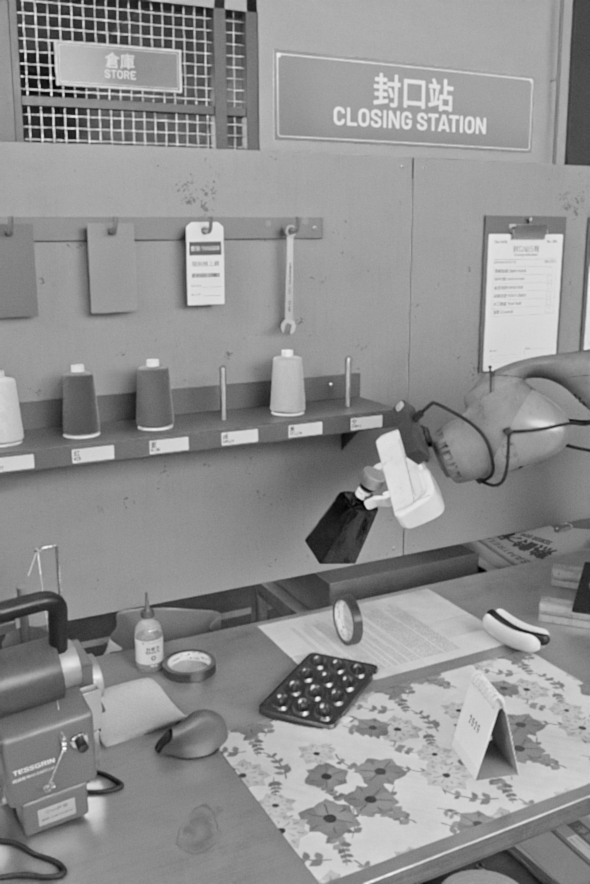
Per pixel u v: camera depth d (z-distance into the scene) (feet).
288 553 5.949
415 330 6.046
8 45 4.530
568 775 4.202
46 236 4.792
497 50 14.995
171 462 5.424
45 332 4.914
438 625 5.851
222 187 5.209
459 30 14.575
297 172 5.407
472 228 6.088
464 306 6.193
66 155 4.767
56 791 3.742
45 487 5.096
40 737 3.569
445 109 5.795
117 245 4.883
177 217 5.104
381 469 4.828
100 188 4.887
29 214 4.744
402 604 6.187
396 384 6.066
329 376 5.797
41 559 5.173
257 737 4.549
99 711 3.889
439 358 6.187
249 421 5.174
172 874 3.561
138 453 4.792
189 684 5.095
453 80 5.777
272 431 5.141
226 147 13.174
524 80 6.035
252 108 13.231
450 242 6.028
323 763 4.320
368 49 13.895
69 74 12.007
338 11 13.531
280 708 4.753
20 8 17.351
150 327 5.186
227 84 14.228
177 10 12.794
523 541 8.338
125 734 4.532
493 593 6.367
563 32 15.549
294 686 5.030
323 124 5.421
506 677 5.151
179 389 5.337
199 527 5.604
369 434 6.049
